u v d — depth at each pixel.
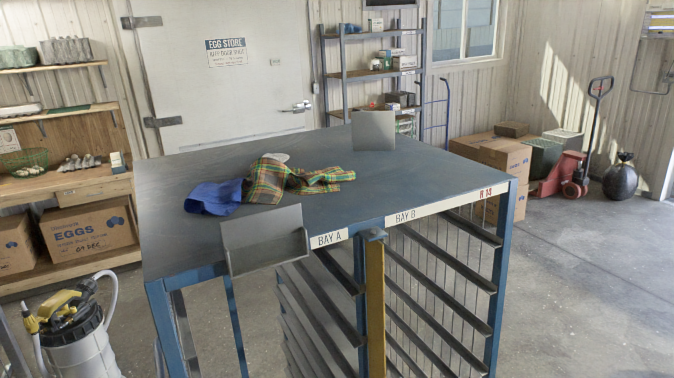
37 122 3.245
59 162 3.397
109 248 3.370
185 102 3.584
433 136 5.089
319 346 1.157
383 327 0.760
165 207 0.826
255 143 1.224
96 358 1.979
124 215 3.342
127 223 3.372
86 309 1.942
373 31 3.840
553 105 4.906
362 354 0.855
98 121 3.426
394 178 0.901
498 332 1.018
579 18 4.410
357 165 0.993
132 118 3.547
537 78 5.018
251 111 3.863
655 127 3.976
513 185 0.867
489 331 1.018
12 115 2.957
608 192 4.113
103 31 3.271
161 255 0.652
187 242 0.687
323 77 4.144
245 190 0.871
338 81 4.295
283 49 3.811
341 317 0.914
